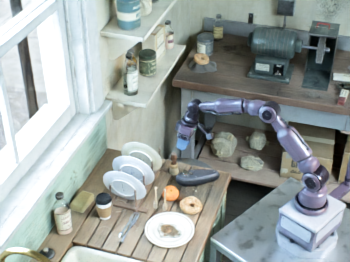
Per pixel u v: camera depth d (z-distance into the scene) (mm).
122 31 2552
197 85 3368
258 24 3785
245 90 3303
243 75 3438
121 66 2878
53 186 2353
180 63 3887
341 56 3624
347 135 4035
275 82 3373
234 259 2368
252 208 2564
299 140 2198
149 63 2848
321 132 3803
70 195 2525
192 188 2610
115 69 2810
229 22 3824
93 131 2645
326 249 2313
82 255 2330
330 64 3444
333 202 2335
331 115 3263
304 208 2270
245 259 2326
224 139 3867
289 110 3328
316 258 2326
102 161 2768
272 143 4052
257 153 3956
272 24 3764
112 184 2457
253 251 2361
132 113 3153
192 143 3683
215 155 3934
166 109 3761
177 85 3410
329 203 2330
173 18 3561
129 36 2520
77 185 2579
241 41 3789
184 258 2279
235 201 3891
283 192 2648
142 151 2564
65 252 2318
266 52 3321
